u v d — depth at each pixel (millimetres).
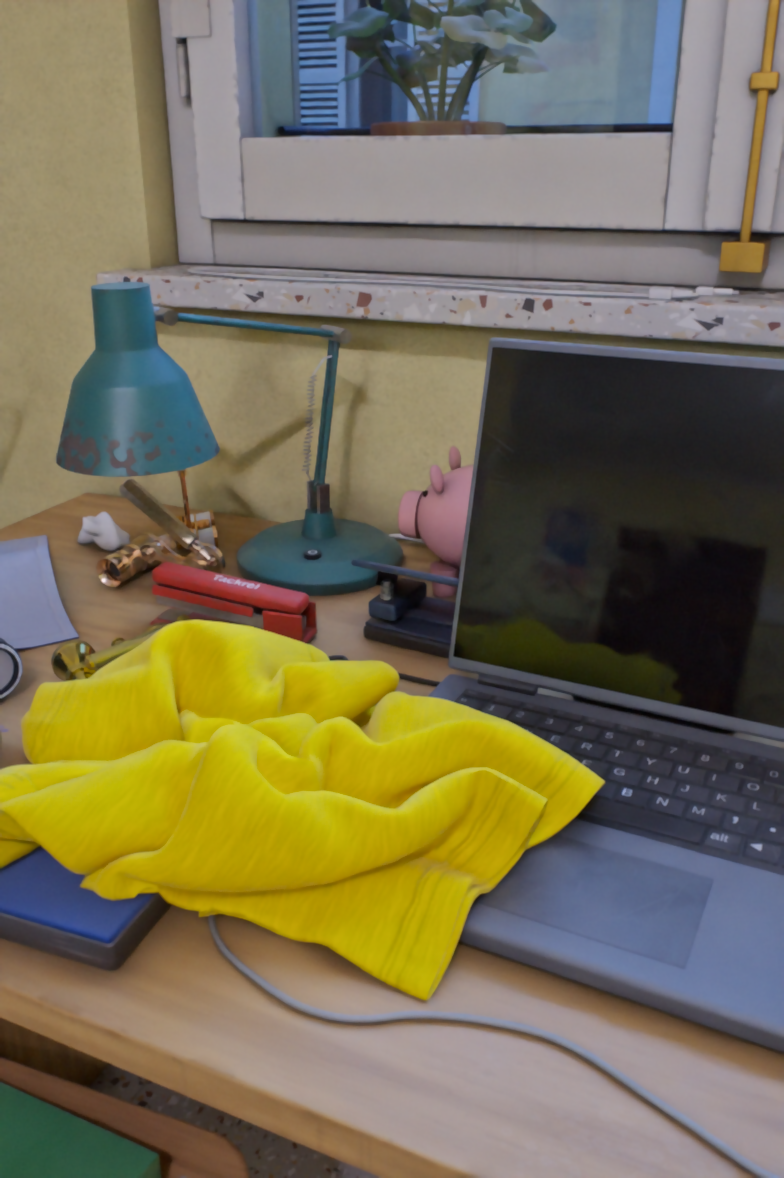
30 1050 1176
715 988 440
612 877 506
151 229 1015
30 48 992
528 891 497
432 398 946
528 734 553
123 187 1004
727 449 611
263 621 771
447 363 928
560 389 651
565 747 615
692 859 520
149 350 750
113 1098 751
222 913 498
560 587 664
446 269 943
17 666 704
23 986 463
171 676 605
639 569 640
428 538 847
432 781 547
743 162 781
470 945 480
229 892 504
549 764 541
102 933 474
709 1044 431
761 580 610
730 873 510
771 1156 383
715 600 622
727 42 757
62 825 481
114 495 1150
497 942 471
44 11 971
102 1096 752
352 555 888
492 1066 421
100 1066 1310
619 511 642
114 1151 675
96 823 485
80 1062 1269
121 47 951
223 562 892
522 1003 453
